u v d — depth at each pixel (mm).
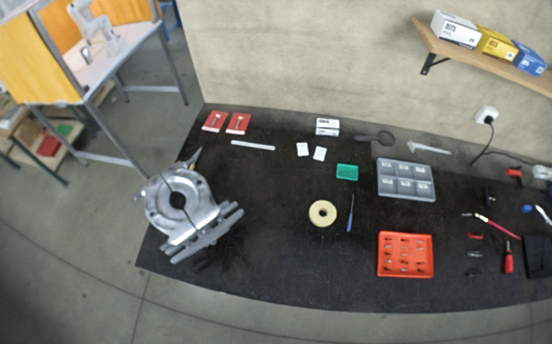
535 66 453
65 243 1450
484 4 481
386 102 932
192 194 481
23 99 1052
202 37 804
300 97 1001
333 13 662
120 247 1477
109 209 1636
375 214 801
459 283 648
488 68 476
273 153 941
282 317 1279
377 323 1236
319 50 792
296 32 745
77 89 951
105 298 1265
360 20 663
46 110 2043
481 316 1168
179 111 2203
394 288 661
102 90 2120
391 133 986
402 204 820
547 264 624
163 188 486
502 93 719
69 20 1302
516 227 738
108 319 1188
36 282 1234
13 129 1093
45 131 1848
